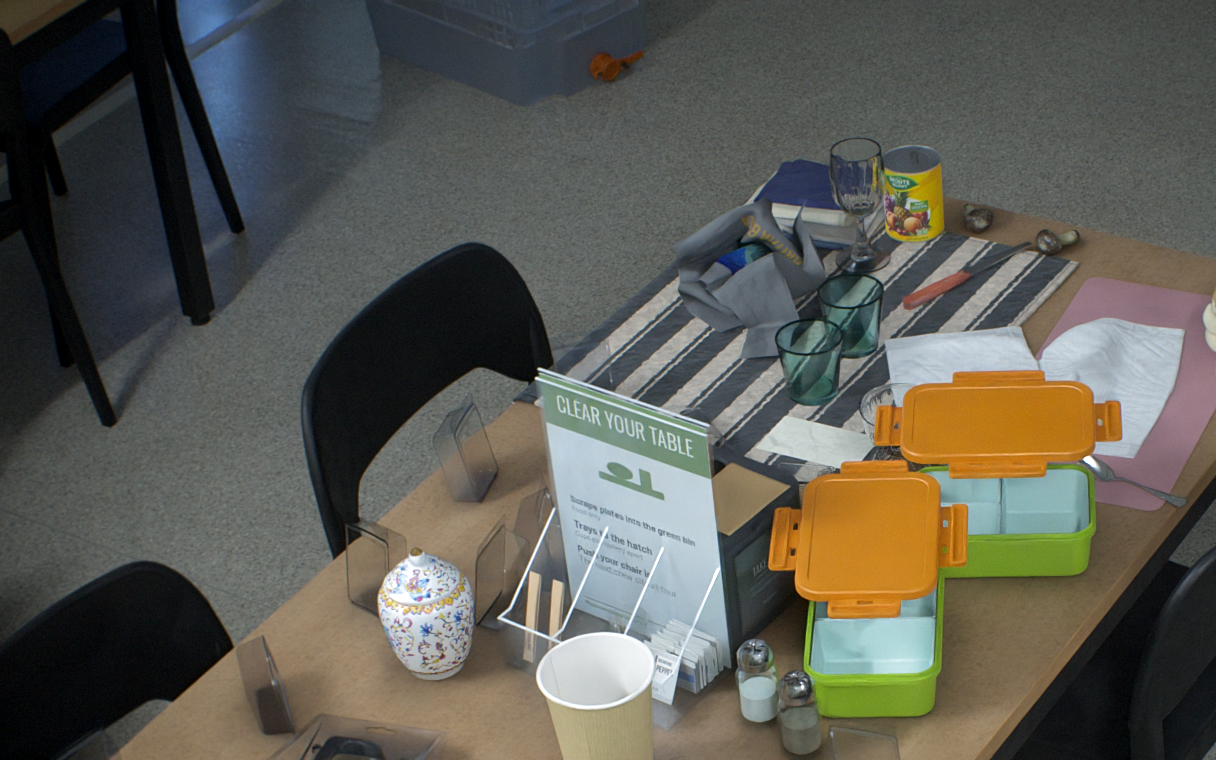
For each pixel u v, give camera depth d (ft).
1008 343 10.994
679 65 18.626
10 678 9.546
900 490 9.329
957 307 11.265
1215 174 16.995
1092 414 9.619
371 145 17.993
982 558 9.754
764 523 9.388
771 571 9.554
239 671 9.649
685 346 11.150
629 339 11.219
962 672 9.414
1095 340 10.914
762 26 19.035
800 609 9.746
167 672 10.104
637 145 17.731
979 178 17.109
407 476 14.867
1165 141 17.370
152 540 14.538
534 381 11.010
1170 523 10.087
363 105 18.476
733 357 11.062
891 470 9.457
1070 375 10.599
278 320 16.272
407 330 11.411
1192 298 11.240
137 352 16.095
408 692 9.501
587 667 8.953
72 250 17.159
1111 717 10.616
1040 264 11.501
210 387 15.725
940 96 18.027
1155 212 16.655
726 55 18.704
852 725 9.226
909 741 9.144
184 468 15.071
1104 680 10.806
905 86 18.171
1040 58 18.396
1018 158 17.289
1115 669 10.857
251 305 16.436
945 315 11.221
